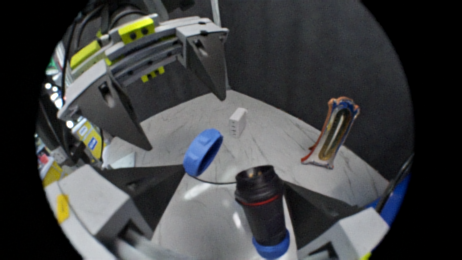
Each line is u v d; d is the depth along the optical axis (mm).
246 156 284
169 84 524
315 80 262
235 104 524
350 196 133
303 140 296
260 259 105
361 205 104
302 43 223
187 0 80
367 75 113
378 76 86
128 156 311
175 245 130
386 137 102
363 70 116
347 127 144
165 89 526
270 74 399
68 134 95
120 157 327
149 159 309
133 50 57
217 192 218
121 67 56
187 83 585
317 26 156
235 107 500
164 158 308
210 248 129
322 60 208
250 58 438
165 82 504
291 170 231
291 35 237
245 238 139
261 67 425
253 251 118
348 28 89
